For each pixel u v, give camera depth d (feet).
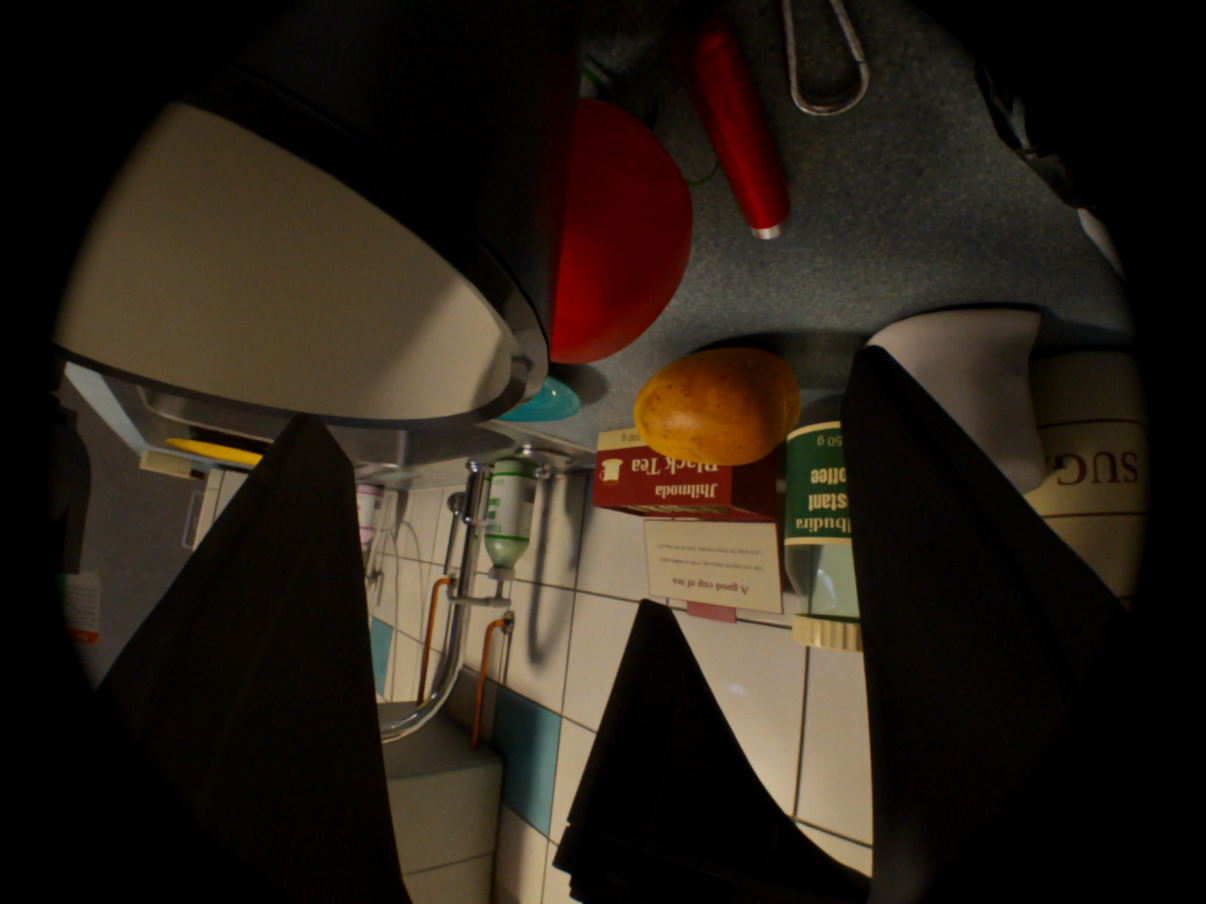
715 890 0.438
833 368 0.851
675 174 0.329
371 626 3.724
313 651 0.193
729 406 0.698
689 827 0.485
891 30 0.287
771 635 1.339
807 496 0.936
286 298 0.281
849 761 1.102
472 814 1.950
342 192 0.301
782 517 1.397
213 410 2.014
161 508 5.944
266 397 0.271
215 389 0.258
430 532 3.231
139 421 2.034
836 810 1.089
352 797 0.204
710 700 0.547
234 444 2.322
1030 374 0.689
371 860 0.209
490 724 2.248
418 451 2.421
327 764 0.192
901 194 0.442
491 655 2.364
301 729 0.180
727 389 0.702
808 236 0.527
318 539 0.203
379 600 3.682
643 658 0.579
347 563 0.221
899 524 0.166
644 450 1.303
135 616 5.569
